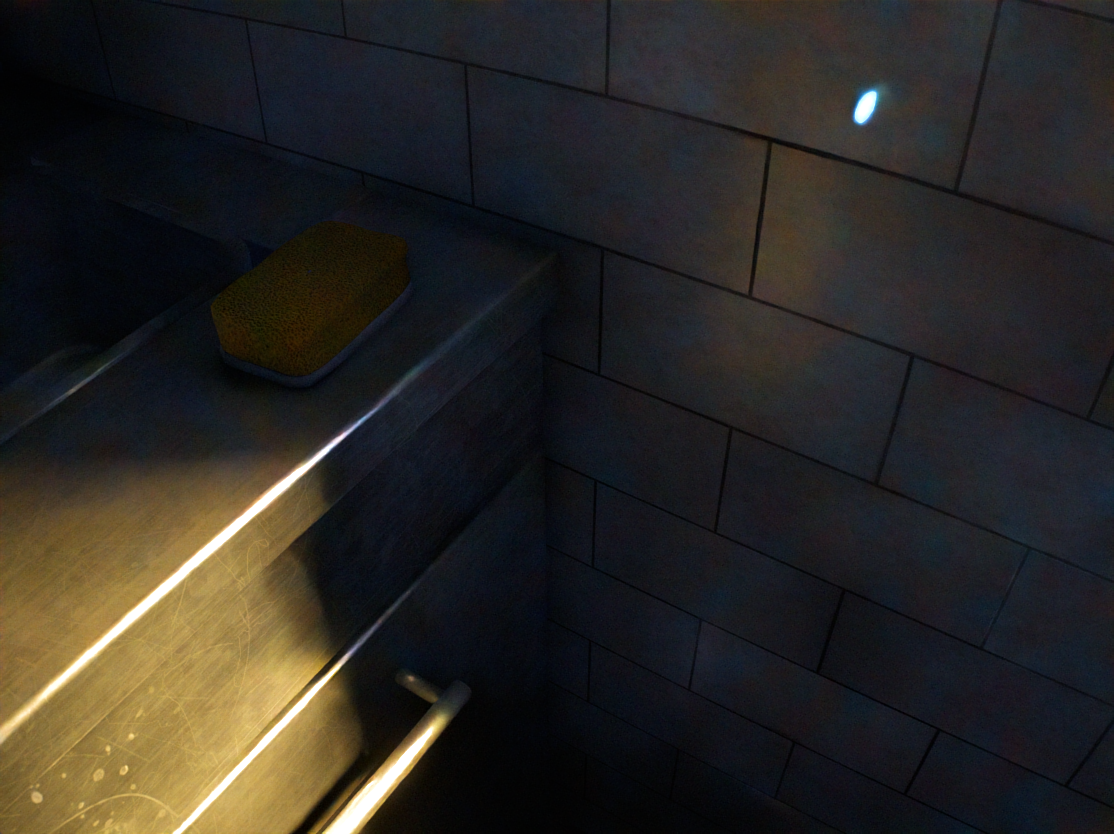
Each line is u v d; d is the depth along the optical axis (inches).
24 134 30.34
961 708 26.07
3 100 32.79
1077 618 22.12
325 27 24.81
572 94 21.89
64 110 31.69
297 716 22.07
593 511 30.18
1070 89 15.85
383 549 23.09
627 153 22.01
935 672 25.86
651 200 22.40
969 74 16.74
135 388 20.13
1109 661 22.25
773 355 22.99
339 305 19.96
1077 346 18.48
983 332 19.54
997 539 22.24
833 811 32.37
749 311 22.66
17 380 31.10
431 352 20.96
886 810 30.67
